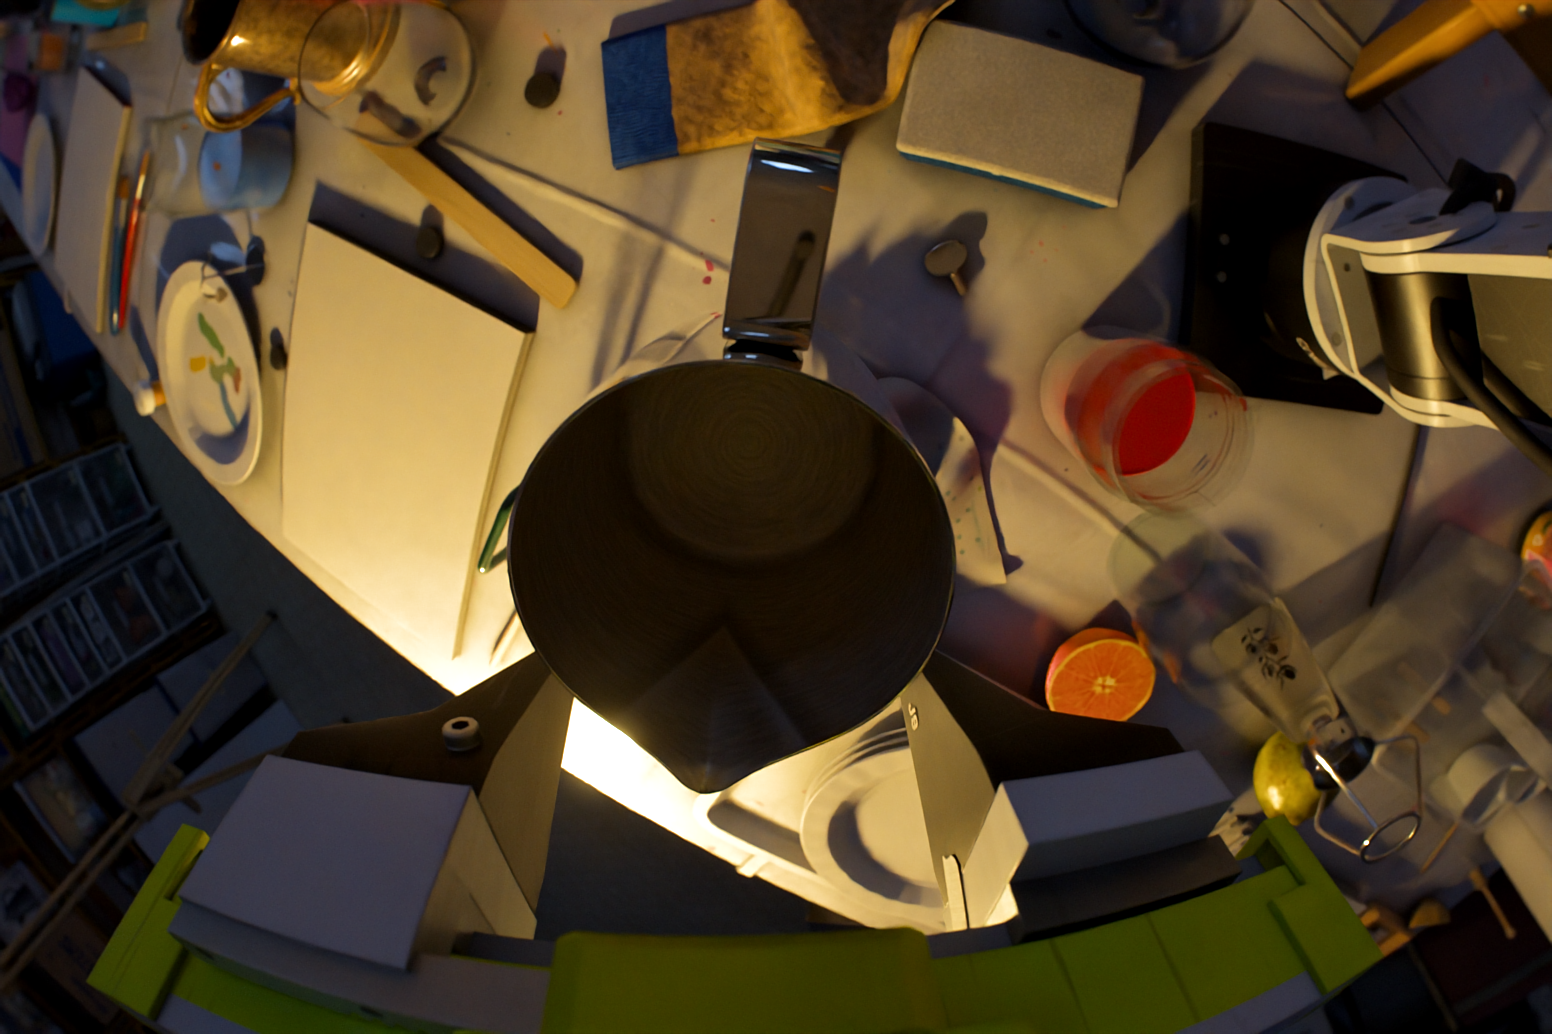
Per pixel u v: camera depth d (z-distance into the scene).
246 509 0.471
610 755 0.479
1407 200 0.146
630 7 0.255
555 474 0.119
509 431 0.372
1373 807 0.364
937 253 0.280
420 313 0.339
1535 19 0.073
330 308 0.350
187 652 1.817
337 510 0.423
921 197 0.275
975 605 0.358
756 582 0.200
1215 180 0.227
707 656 0.152
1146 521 0.317
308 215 0.335
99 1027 0.745
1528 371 0.090
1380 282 0.136
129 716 1.297
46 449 1.350
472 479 0.380
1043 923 0.065
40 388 1.293
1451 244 0.106
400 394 0.366
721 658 0.154
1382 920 0.391
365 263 0.331
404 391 0.364
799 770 0.435
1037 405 0.305
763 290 0.089
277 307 0.371
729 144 0.278
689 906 1.817
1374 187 0.157
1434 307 0.117
